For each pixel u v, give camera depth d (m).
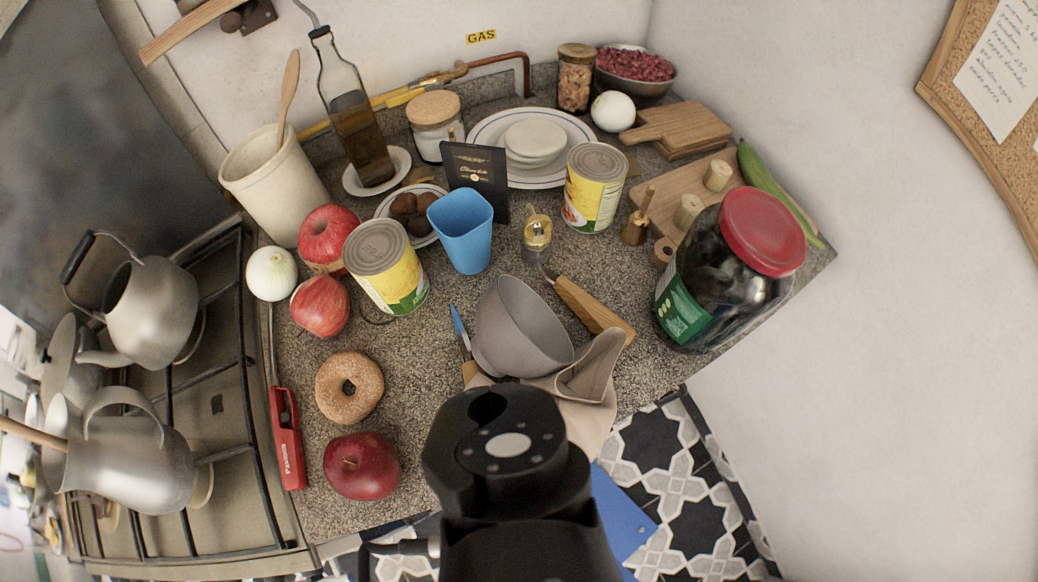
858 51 0.231
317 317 0.358
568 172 0.404
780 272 0.204
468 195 0.394
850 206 0.367
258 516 0.312
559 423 0.142
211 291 0.487
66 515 0.209
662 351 0.379
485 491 0.113
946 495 0.168
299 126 0.510
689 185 0.480
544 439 0.131
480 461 0.120
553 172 0.521
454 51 0.526
